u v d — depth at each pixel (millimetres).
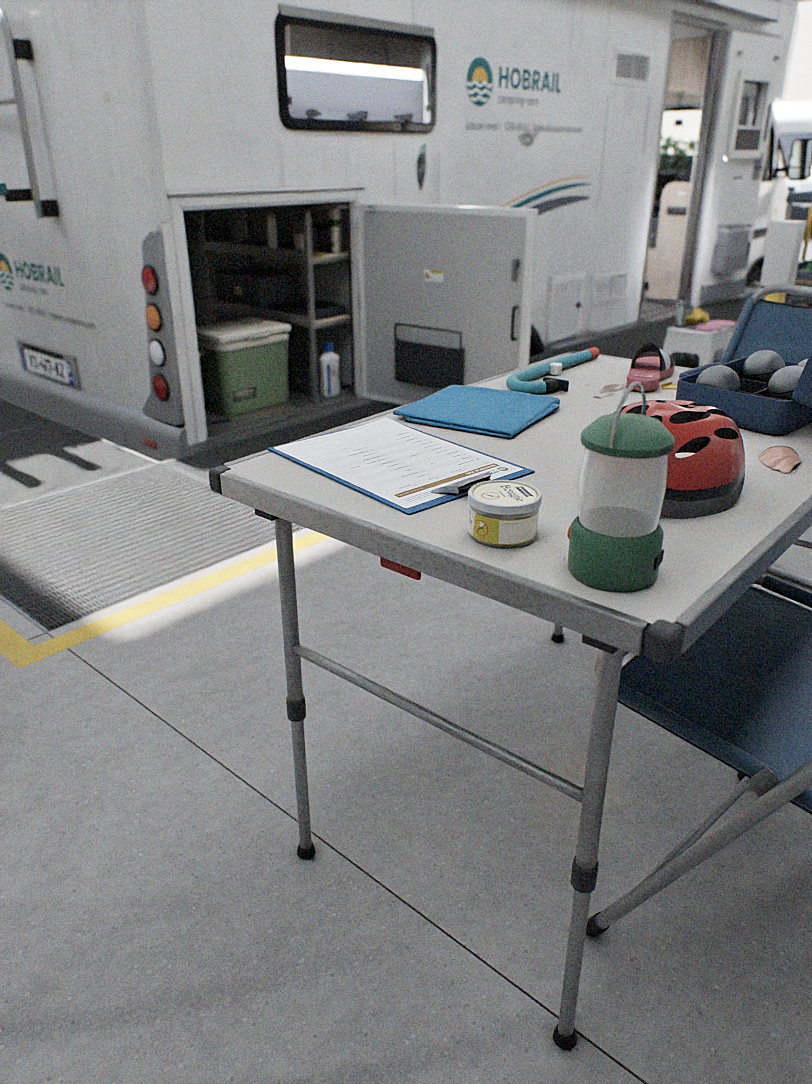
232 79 3117
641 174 5470
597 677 875
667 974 1213
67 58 3150
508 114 4326
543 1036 1128
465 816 1503
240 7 3059
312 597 2250
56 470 3179
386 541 946
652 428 768
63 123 3311
